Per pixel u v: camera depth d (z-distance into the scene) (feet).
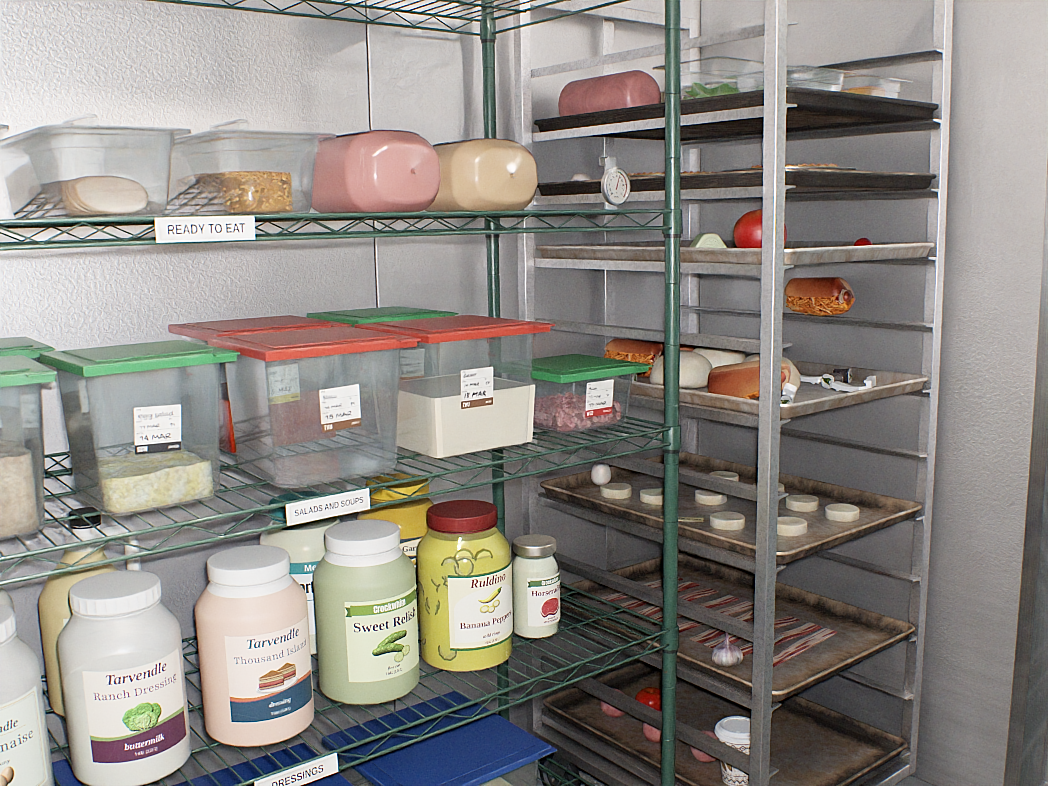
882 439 7.117
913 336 6.835
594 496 7.184
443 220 6.562
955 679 6.872
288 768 4.403
